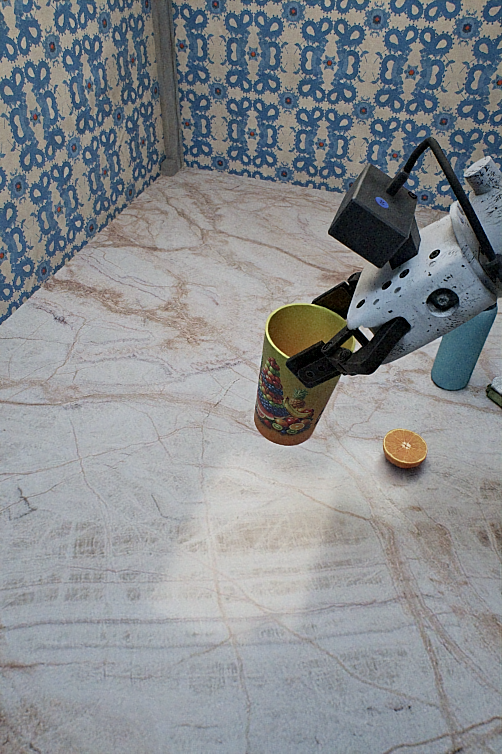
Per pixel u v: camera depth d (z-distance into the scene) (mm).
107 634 708
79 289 1231
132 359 1072
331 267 1299
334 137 1463
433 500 852
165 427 951
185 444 926
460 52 1240
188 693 660
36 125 1096
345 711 648
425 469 893
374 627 716
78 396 1002
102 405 986
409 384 1029
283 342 535
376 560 782
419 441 894
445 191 1456
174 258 1322
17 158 1070
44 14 1043
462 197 337
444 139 1372
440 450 920
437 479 879
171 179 1616
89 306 1188
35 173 1128
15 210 1100
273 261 1316
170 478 877
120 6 1253
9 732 631
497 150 1347
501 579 763
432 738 629
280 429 532
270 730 634
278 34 1345
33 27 1025
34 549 790
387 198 382
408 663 686
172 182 1602
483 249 344
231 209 1492
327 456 910
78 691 661
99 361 1067
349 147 1467
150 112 1490
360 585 756
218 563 777
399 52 1281
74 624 716
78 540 800
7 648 695
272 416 523
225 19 1364
